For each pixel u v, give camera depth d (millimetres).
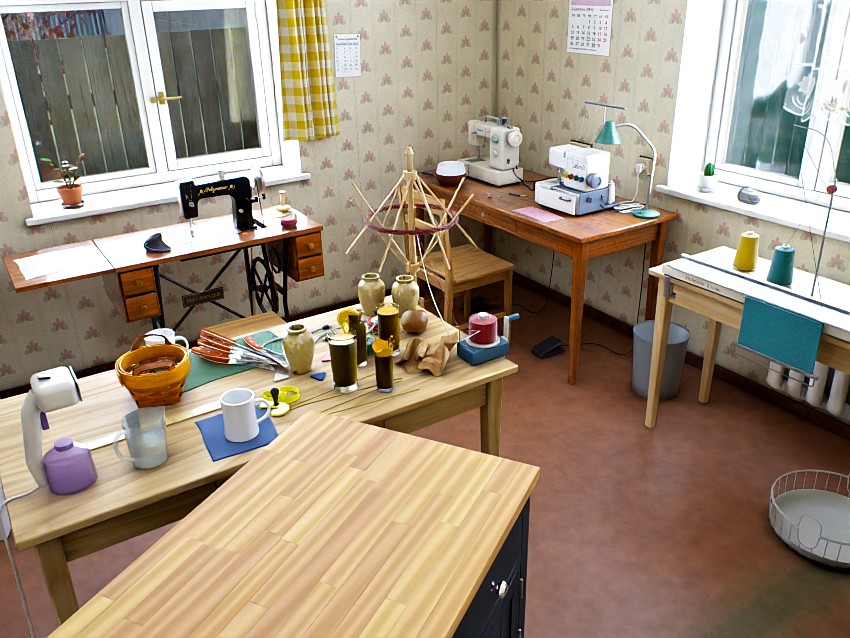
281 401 1978
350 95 3999
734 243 3368
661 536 2618
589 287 4237
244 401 1854
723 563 2494
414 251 2477
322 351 2249
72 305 3580
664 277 2912
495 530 1314
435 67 4225
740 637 2218
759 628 2246
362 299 2437
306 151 3970
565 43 3934
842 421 3140
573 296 3405
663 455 3052
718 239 3434
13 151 3228
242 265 3989
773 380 3204
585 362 3788
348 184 4174
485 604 1326
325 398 1994
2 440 1849
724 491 2835
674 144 3531
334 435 1596
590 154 3441
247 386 2066
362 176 4205
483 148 4601
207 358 2195
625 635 2234
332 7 3783
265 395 2012
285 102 3749
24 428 1582
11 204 3293
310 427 1626
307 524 1339
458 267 3786
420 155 4368
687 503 2776
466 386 2056
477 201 3794
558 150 3556
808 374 2444
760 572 2453
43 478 1637
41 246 3417
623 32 3599
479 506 1374
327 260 4265
